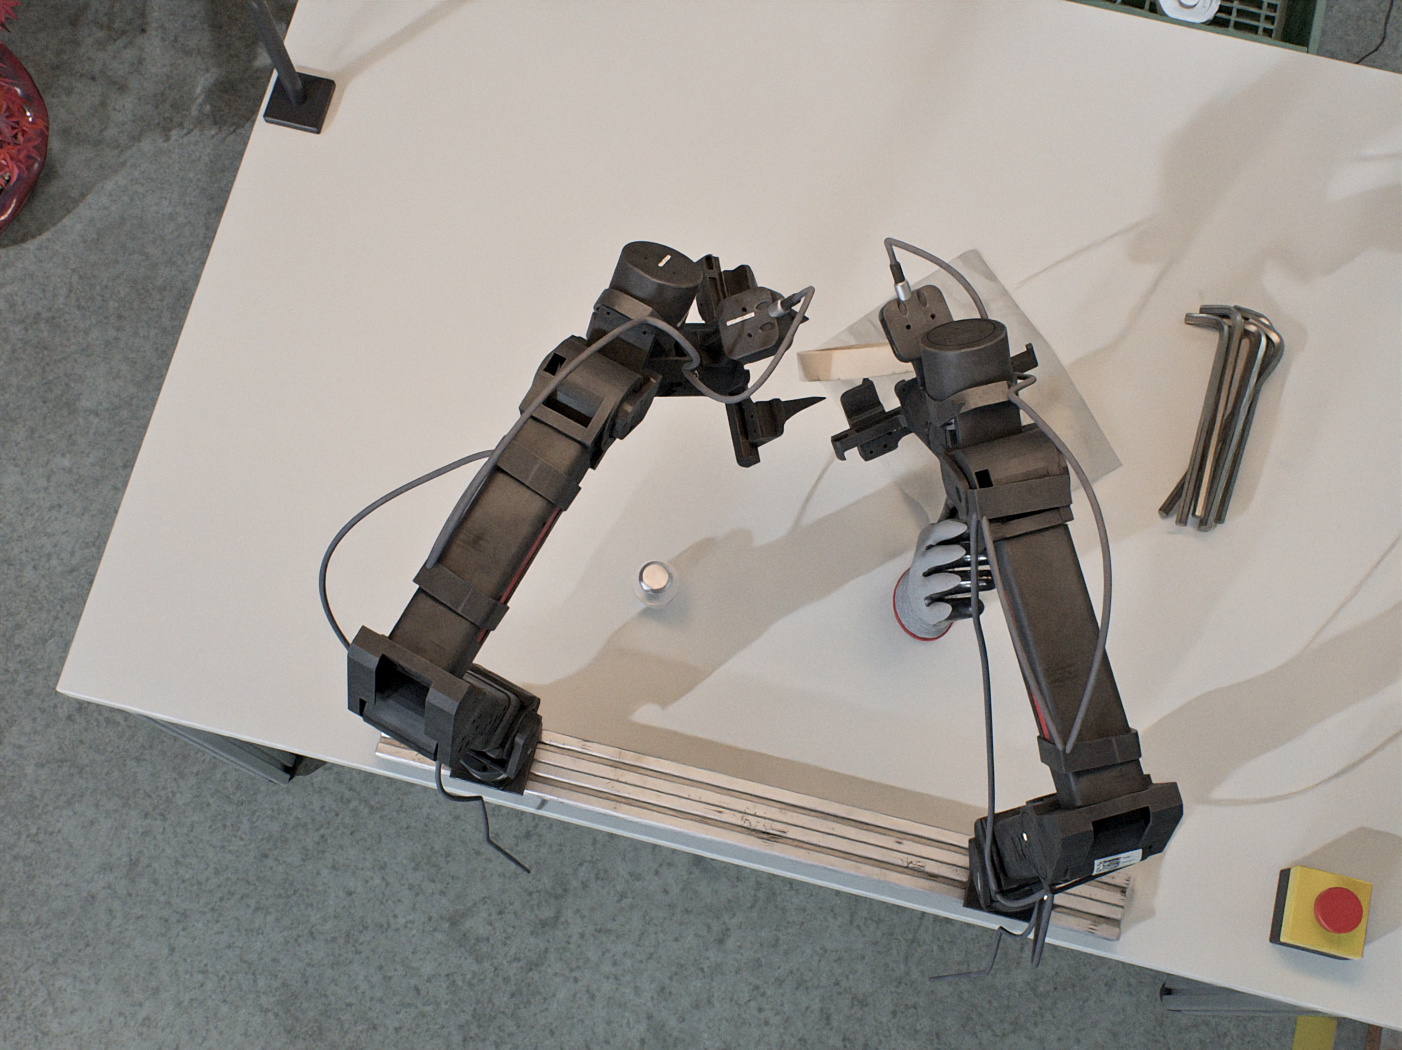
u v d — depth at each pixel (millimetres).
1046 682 1158
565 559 1693
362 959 2315
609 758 1612
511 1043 2287
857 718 1653
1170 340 1757
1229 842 1624
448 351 1750
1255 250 1784
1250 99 1831
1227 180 1805
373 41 1843
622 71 1835
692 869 2349
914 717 1653
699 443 1725
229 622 1674
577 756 1616
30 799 2368
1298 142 1818
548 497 1204
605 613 1678
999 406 1217
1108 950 1597
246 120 2644
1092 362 1751
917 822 1598
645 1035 2291
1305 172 1808
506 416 1731
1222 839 1624
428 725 1198
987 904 1500
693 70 1836
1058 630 1164
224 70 2666
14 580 2450
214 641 1669
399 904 2334
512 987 2306
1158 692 1661
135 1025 2290
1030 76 1836
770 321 1272
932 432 1282
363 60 1836
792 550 1696
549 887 2341
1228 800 1634
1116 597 1686
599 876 2346
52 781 2375
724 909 2335
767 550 1696
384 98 1825
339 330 1755
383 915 2330
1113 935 1571
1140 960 1595
